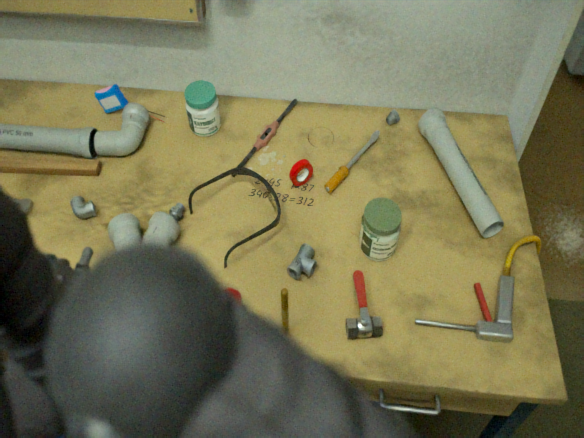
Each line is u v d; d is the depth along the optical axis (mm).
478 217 1034
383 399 948
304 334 931
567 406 1674
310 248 1002
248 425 241
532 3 1058
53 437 562
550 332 935
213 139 1213
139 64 1270
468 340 927
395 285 990
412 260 1022
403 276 1001
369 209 979
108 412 219
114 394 217
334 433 266
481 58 1163
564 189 2196
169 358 224
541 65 1159
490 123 1243
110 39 1227
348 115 1261
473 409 980
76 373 221
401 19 1115
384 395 977
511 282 969
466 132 1226
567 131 2395
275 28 1160
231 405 239
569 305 1883
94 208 1087
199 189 1126
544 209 2135
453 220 1079
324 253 1031
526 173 2247
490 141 1209
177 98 1294
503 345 921
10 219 373
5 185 1131
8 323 418
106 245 1041
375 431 288
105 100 1227
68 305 233
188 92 1168
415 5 1089
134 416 220
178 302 233
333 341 924
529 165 2273
